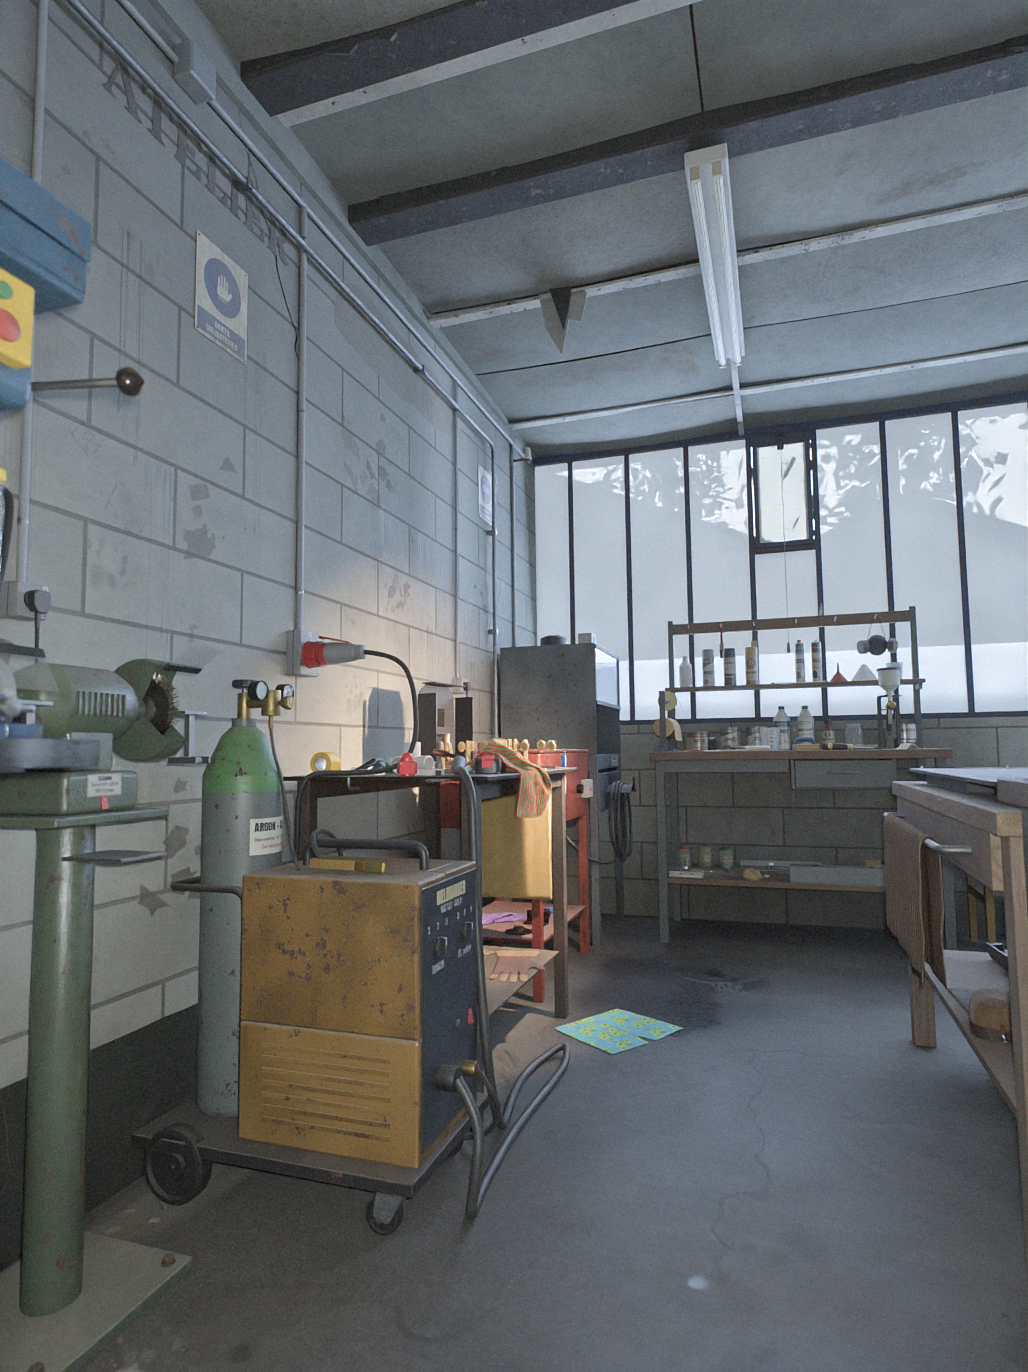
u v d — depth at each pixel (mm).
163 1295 1326
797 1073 2200
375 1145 1506
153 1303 1307
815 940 3716
